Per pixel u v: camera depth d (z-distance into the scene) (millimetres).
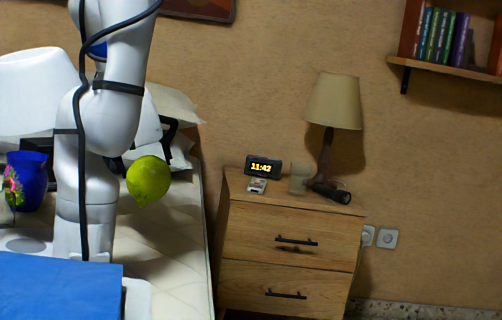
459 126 2254
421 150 2271
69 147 867
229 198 1873
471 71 1989
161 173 1157
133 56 819
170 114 1676
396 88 2204
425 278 2413
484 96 2227
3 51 2097
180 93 1890
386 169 2284
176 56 2136
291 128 2224
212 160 2241
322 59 2163
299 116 2214
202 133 2213
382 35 2150
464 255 2396
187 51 2133
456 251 2389
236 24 2117
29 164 1254
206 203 2283
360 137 2246
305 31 2134
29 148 1451
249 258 1927
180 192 1653
